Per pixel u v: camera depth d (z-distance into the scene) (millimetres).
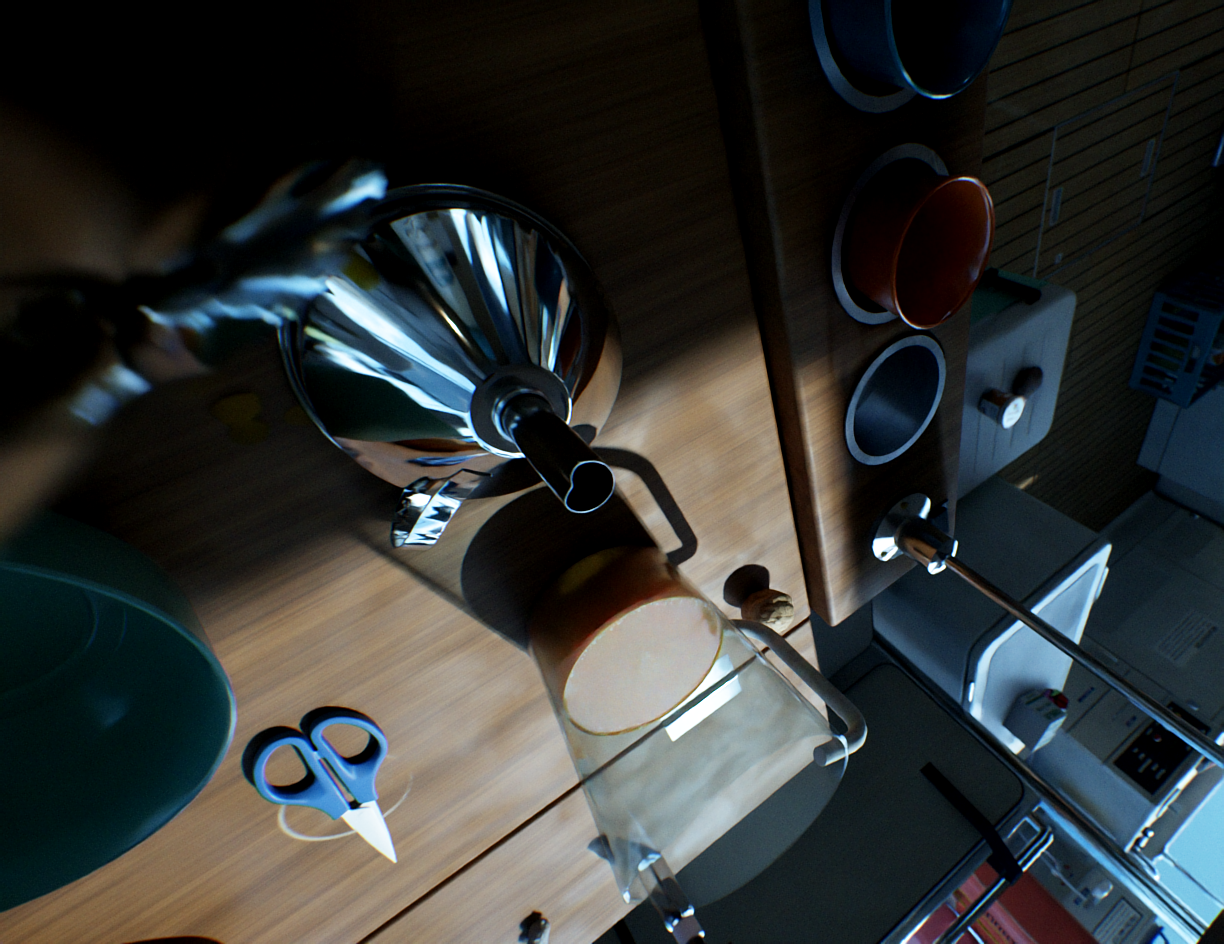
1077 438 2526
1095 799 2723
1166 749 2537
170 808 230
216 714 230
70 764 242
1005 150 1458
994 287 1287
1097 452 2728
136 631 245
